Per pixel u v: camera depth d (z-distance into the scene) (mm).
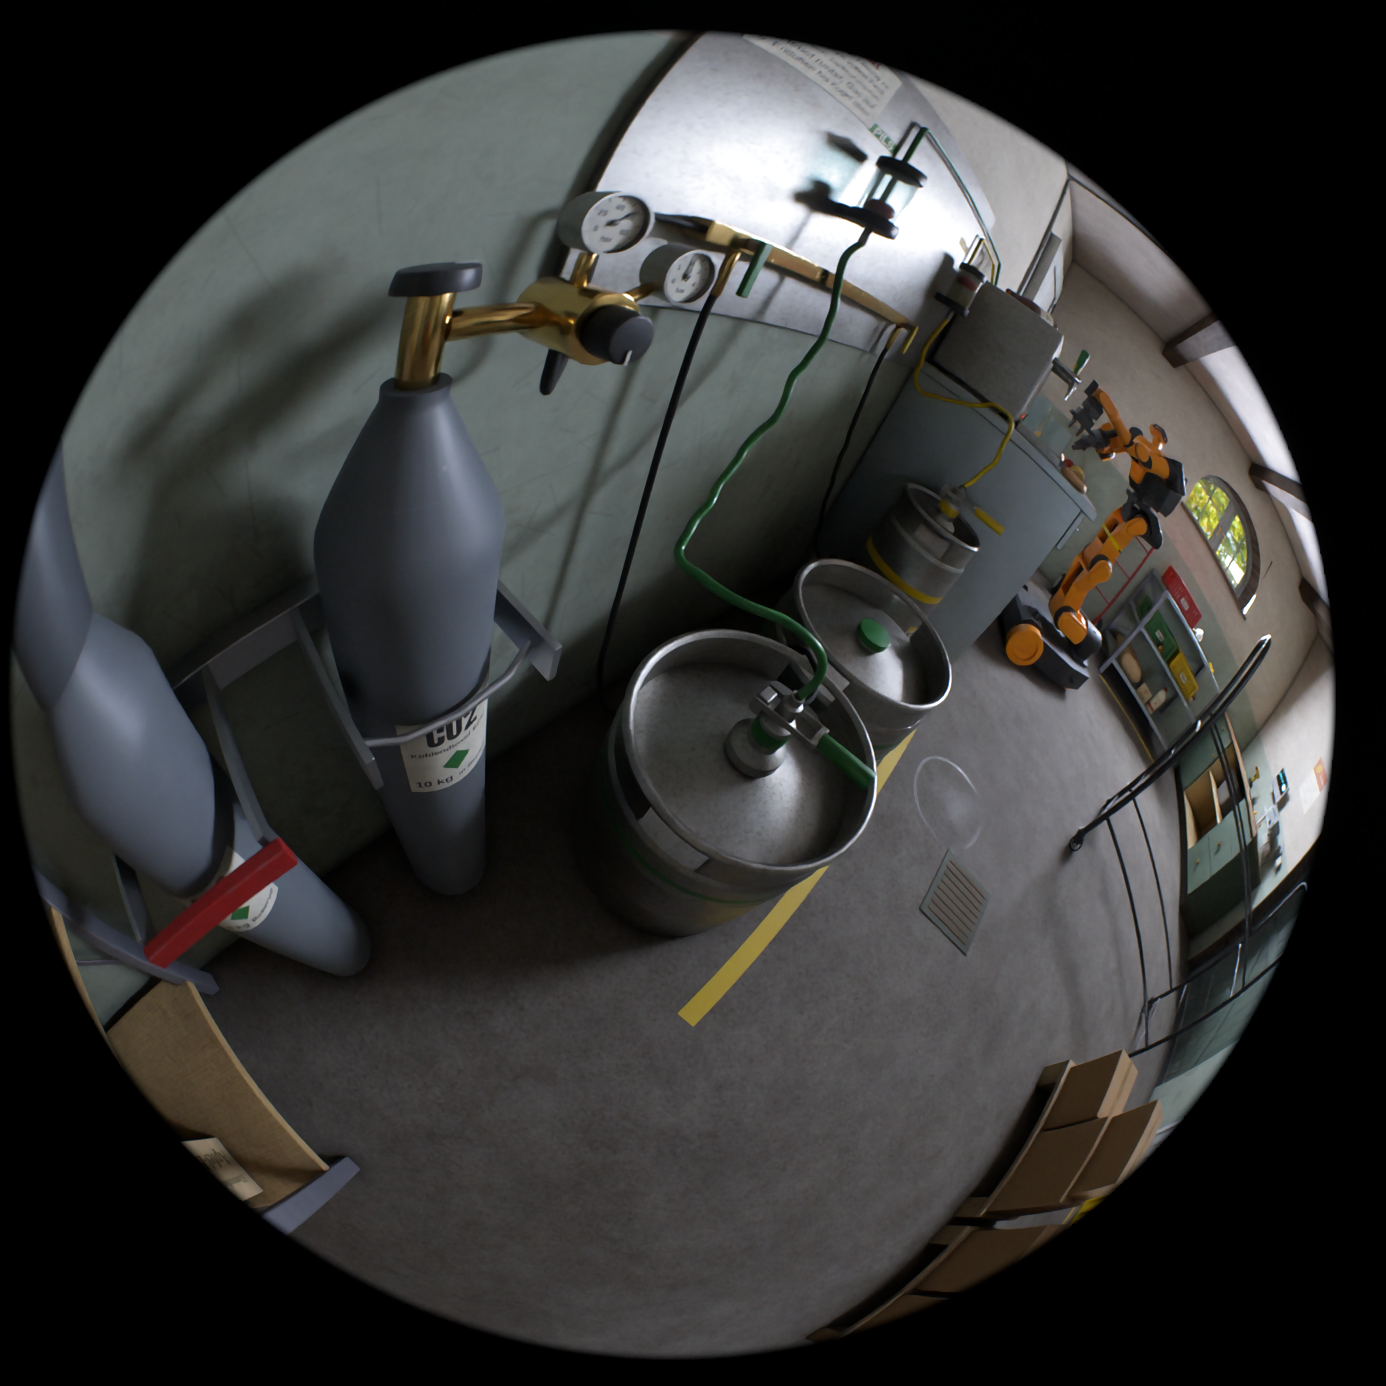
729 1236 458
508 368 364
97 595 129
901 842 1155
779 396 735
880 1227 459
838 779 767
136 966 205
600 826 735
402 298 225
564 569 695
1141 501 1254
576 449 524
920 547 1016
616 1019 747
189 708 271
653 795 582
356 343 229
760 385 671
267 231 70
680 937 876
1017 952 1047
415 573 258
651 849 630
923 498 1115
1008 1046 850
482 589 313
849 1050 802
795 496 1153
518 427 434
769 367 645
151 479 140
